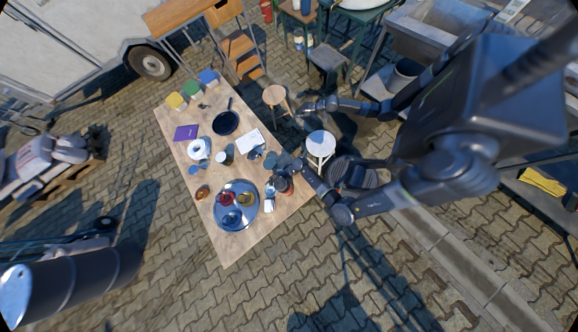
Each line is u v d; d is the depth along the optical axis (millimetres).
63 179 2047
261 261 1439
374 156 1616
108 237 1746
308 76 2159
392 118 710
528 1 797
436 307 1146
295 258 1403
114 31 2015
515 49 300
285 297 1315
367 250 1337
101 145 2326
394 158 584
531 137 252
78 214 1970
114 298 1541
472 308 1116
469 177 263
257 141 1004
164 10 1440
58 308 1085
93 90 2915
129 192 1961
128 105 2584
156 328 1392
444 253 1250
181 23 1366
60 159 1881
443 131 317
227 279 1434
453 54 412
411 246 1301
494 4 983
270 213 839
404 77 1382
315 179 606
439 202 325
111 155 2244
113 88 2830
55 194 2126
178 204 1790
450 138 304
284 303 1301
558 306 1033
